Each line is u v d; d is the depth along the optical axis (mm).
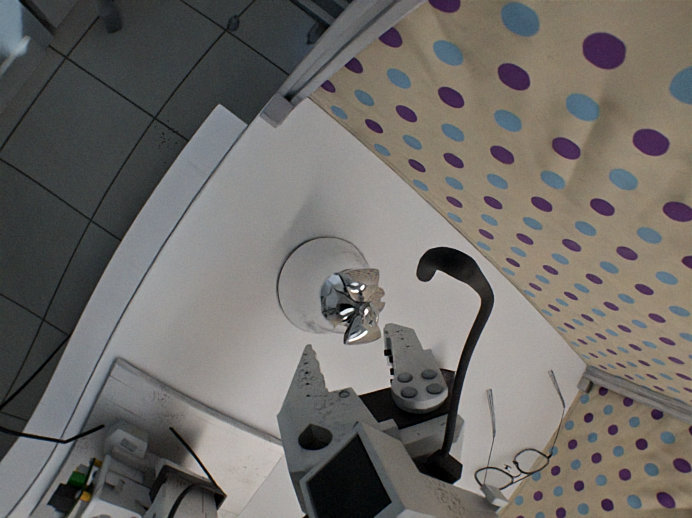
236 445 303
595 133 146
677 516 334
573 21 105
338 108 288
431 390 136
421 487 92
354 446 102
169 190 271
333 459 105
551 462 487
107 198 905
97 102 850
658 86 103
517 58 139
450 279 381
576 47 114
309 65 210
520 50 134
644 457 384
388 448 103
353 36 169
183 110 954
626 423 428
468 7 129
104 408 253
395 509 77
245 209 294
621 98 119
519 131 184
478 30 138
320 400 144
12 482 240
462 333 398
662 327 252
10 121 761
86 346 257
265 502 334
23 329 837
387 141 293
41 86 779
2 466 236
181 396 284
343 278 249
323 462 107
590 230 218
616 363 417
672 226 156
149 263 272
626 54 102
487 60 152
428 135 247
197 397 296
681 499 338
